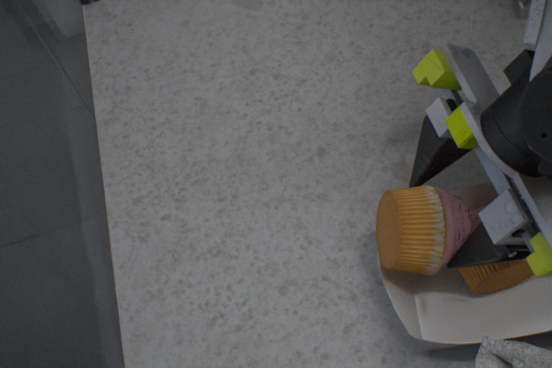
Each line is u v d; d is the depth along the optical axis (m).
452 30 0.783
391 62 0.778
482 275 0.614
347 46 0.796
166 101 0.803
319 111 0.766
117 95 0.817
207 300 0.696
